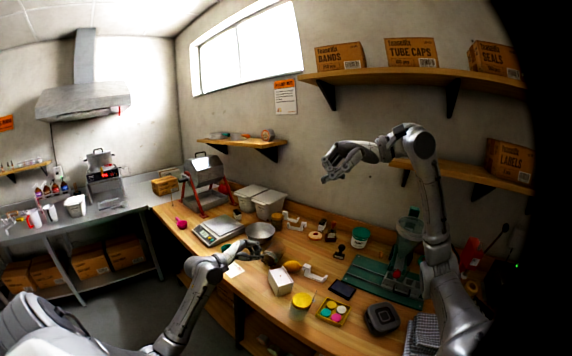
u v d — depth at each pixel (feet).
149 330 3.374
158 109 6.552
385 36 1.555
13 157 3.612
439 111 1.241
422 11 0.893
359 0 1.596
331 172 1.249
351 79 1.916
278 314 1.499
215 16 4.258
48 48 3.670
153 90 6.301
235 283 2.045
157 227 7.189
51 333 0.257
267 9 3.310
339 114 2.568
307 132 3.135
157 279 5.357
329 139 2.813
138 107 6.094
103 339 2.779
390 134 0.978
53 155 4.541
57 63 4.033
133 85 5.828
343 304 1.348
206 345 3.040
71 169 4.983
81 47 3.980
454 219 1.131
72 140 4.890
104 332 3.007
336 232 2.747
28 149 3.949
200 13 4.619
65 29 3.465
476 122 0.757
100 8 3.201
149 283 5.145
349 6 1.776
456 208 1.116
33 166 3.715
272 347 2.325
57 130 4.519
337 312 1.292
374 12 1.513
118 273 4.647
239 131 4.585
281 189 3.880
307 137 3.156
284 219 3.454
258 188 4.027
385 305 1.064
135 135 6.203
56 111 3.321
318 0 2.127
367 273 1.670
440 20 0.726
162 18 4.610
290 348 2.345
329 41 2.309
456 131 1.066
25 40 2.865
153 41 5.868
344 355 0.806
